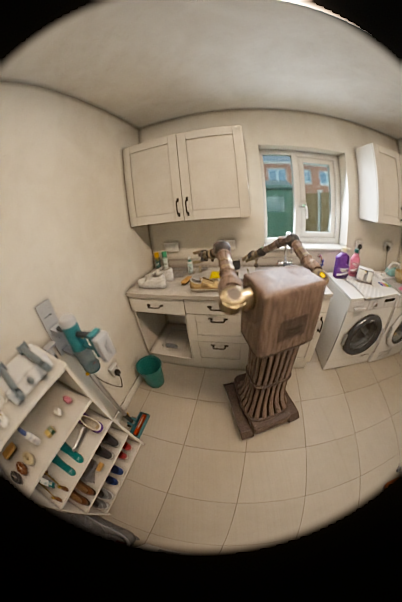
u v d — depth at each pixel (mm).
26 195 525
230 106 1139
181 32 272
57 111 515
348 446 484
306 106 936
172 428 1009
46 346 617
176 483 539
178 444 869
